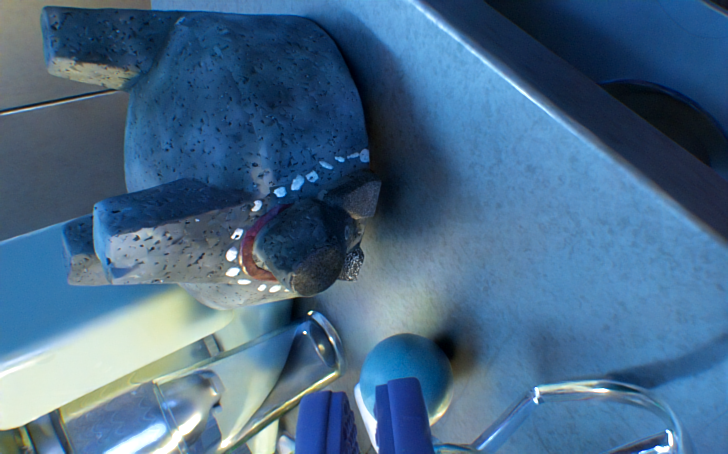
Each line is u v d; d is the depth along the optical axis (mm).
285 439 613
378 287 368
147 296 457
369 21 275
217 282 265
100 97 1884
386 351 303
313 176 268
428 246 302
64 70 283
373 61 284
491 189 246
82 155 2015
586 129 198
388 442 103
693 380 195
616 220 198
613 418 233
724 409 189
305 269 254
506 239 249
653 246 189
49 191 2042
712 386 190
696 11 509
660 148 200
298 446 108
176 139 264
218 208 242
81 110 1875
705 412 196
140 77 292
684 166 195
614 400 221
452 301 302
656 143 202
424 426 107
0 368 398
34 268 452
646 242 191
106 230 217
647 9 545
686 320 189
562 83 218
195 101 260
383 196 323
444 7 241
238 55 260
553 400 256
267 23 292
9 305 423
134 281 235
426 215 294
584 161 200
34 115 1782
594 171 198
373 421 409
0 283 436
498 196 243
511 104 219
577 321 231
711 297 179
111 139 2043
